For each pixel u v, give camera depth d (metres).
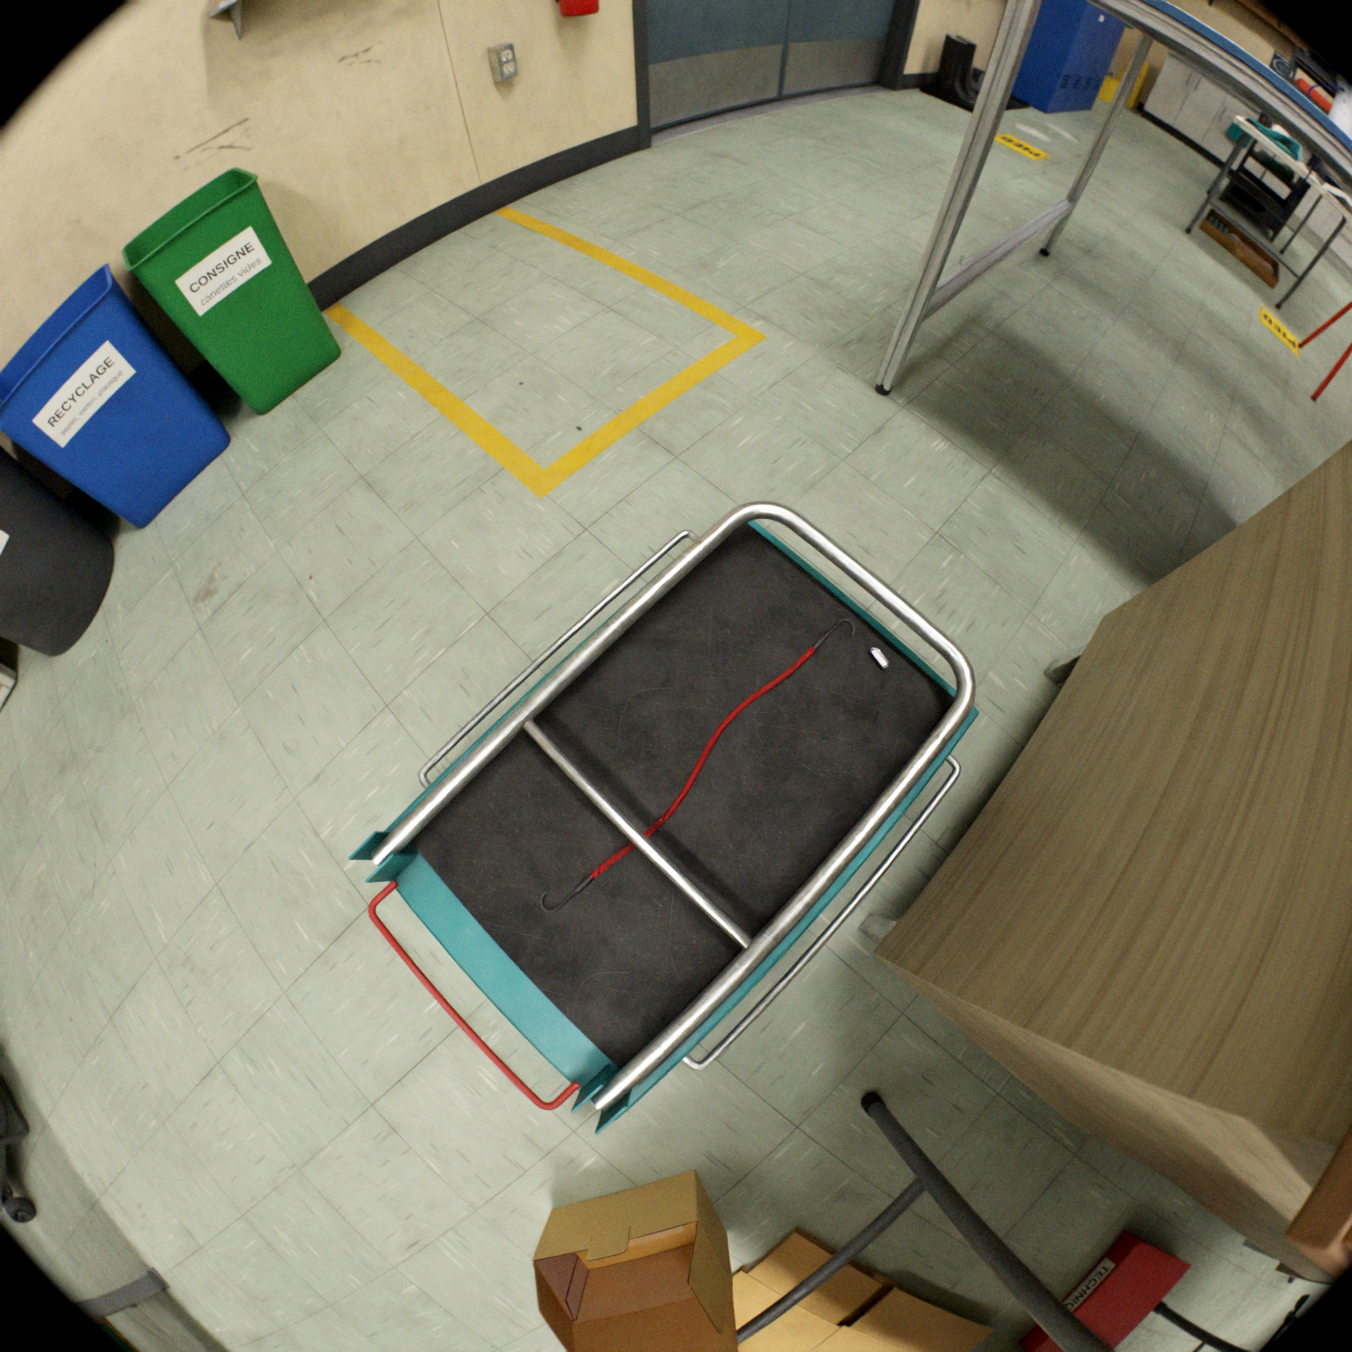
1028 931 0.372
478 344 1.092
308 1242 0.525
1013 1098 0.646
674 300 1.141
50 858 0.698
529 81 1.012
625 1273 0.534
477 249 1.230
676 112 1.468
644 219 1.271
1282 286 1.624
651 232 1.246
